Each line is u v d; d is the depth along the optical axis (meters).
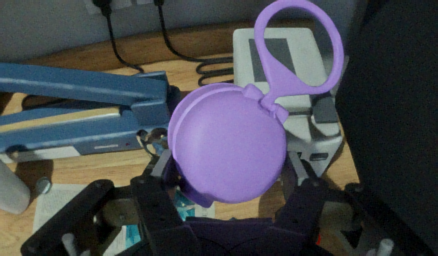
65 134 0.419
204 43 0.536
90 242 0.102
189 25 0.521
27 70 0.331
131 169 0.444
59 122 0.422
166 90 0.403
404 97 0.380
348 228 0.119
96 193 0.114
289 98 0.339
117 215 0.122
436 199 0.314
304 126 0.332
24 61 0.515
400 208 0.410
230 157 0.140
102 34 0.507
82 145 0.422
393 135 0.424
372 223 0.096
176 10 0.488
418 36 0.317
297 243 0.076
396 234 0.085
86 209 0.102
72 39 0.502
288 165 0.150
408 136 0.380
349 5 0.499
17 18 0.425
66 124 0.429
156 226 0.087
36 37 0.476
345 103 0.605
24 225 0.395
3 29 0.435
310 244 0.087
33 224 0.397
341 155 0.439
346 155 0.439
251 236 0.092
